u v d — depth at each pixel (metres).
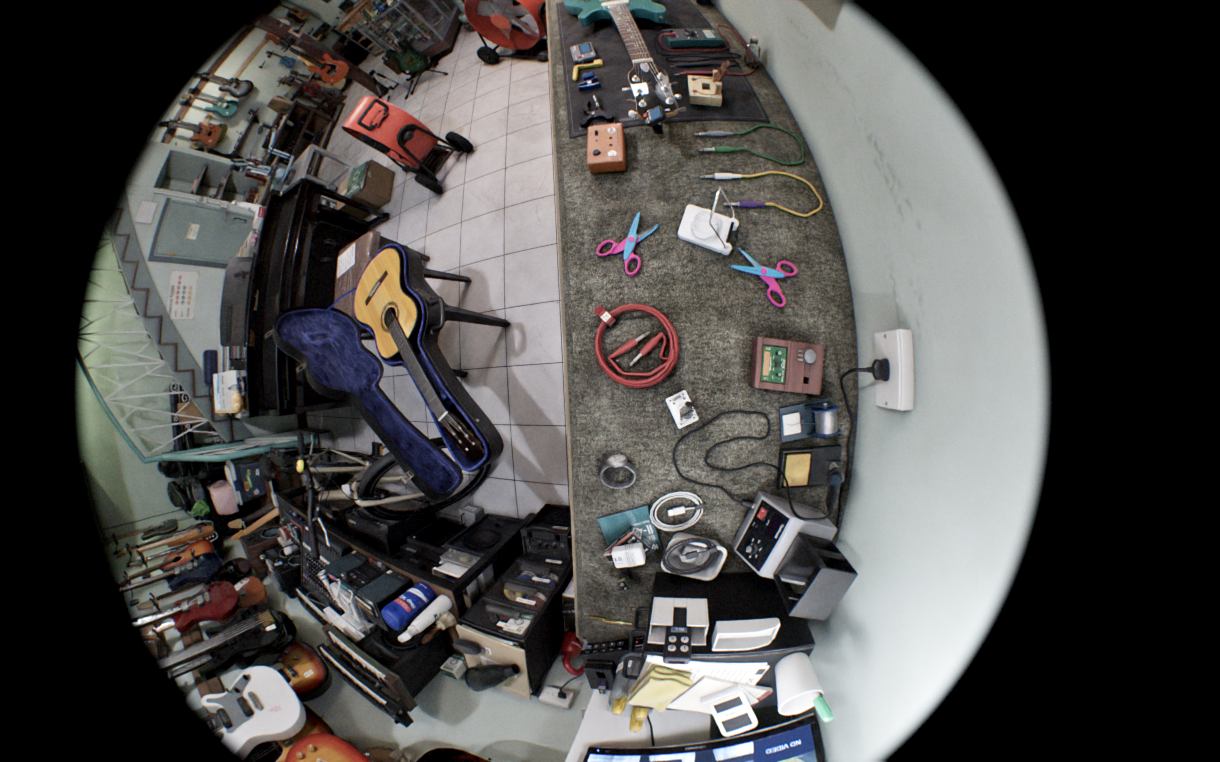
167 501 1.078
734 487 0.505
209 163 0.871
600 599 0.612
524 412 1.533
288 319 0.912
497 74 1.455
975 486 0.104
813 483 0.434
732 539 0.508
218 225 1.220
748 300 0.475
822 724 0.185
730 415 0.502
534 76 1.364
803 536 0.358
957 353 0.148
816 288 0.423
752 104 0.398
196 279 1.146
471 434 0.982
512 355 1.534
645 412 0.555
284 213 1.135
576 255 0.577
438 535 1.542
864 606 0.264
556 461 1.494
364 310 1.118
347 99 2.268
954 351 0.154
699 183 0.479
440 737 0.532
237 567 0.940
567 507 1.468
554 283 1.433
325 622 0.883
